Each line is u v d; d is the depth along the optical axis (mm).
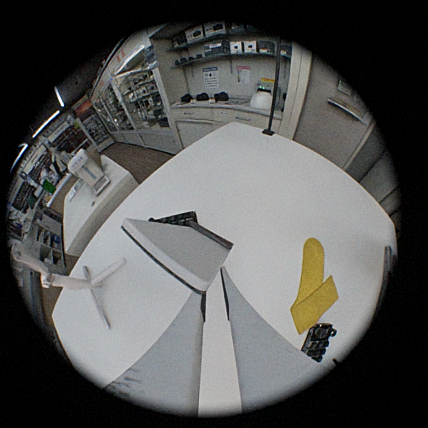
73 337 145
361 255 167
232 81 728
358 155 742
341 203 263
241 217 302
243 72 583
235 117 799
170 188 385
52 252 1100
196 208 333
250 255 255
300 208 286
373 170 541
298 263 223
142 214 353
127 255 295
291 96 390
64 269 1148
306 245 235
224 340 173
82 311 210
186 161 445
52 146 1697
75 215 356
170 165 449
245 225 290
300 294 187
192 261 78
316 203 283
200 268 73
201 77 817
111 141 3291
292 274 215
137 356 153
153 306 225
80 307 217
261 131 518
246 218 298
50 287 398
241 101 790
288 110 486
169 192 377
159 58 501
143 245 73
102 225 364
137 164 2087
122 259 280
